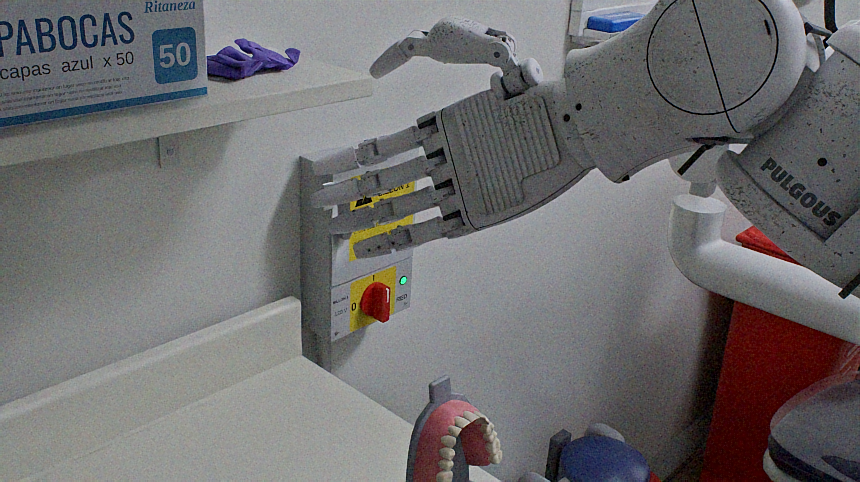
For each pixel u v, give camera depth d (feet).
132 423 2.670
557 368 4.978
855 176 1.226
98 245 2.509
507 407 4.682
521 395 4.757
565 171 1.539
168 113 1.982
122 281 2.609
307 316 3.202
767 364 6.201
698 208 2.683
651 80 1.325
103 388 2.548
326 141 3.044
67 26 1.808
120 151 2.462
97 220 2.480
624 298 5.349
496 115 1.589
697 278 2.717
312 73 2.417
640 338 5.747
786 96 1.254
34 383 2.501
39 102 1.816
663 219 5.396
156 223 2.631
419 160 1.722
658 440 6.675
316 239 3.031
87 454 2.560
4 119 1.774
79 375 2.605
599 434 4.910
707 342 6.777
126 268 2.604
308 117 2.945
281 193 2.967
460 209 1.664
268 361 3.027
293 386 2.953
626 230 5.058
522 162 1.565
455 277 3.911
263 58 2.334
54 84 1.827
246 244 2.925
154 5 1.937
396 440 2.708
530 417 4.926
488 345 4.321
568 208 4.468
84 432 2.549
